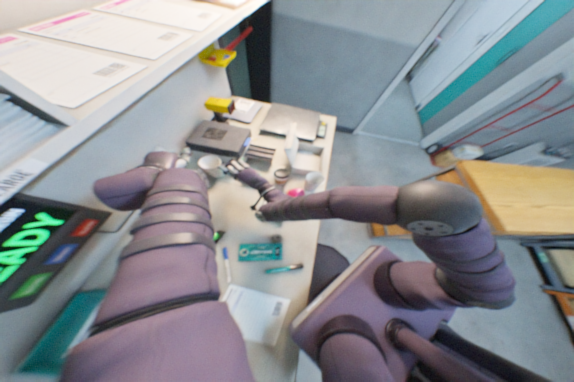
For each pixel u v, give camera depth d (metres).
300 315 0.457
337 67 1.517
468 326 1.315
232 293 0.497
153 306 0.092
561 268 1.520
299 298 0.516
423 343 0.356
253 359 0.434
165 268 0.109
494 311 1.399
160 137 0.564
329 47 1.379
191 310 0.093
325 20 1.223
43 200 0.287
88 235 0.375
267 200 0.483
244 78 1.589
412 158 2.221
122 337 0.076
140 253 0.118
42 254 0.307
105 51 0.248
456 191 0.175
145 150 0.523
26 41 0.230
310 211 0.296
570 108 1.555
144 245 0.122
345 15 1.182
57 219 0.312
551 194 0.806
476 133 1.987
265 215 0.411
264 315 0.482
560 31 1.353
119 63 0.235
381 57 1.392
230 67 1.287
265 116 0.853
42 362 0.377
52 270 0.330
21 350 0.371
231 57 0.673
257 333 0.460
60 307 0.421
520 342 1.311
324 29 1.273
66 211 0.321
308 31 1.299
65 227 0.329
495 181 0.797
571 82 1.361
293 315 0.493
